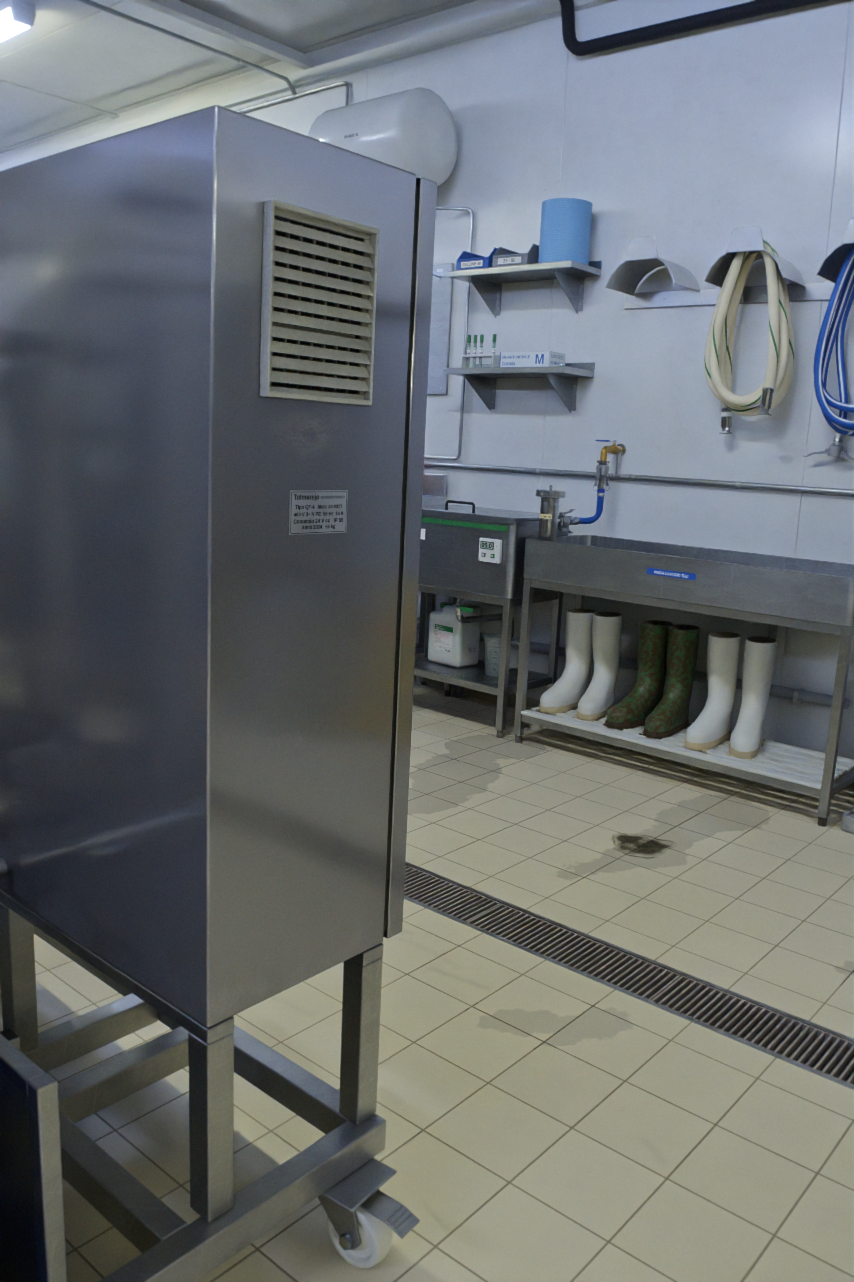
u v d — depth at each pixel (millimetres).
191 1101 1191
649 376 3894
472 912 2467
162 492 1089
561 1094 1771
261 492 1087
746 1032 2013
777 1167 1602
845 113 3309
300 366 1087
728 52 3540
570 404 4128
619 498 4041
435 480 4605
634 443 3970
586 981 2163
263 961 1202
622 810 3226
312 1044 1885
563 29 3865
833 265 3272
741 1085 1817
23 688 1347
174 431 1063
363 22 4404
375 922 1354
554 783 3459
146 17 4433
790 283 3499
